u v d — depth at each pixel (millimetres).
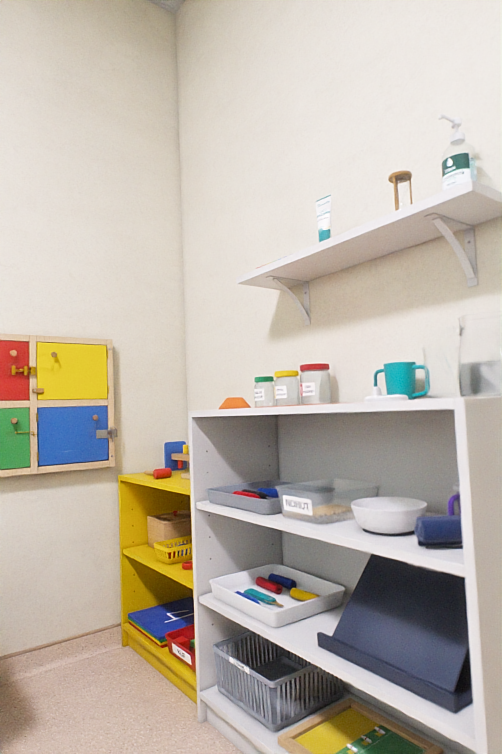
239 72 1952
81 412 1937
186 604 2057
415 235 1228
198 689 1485
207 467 1550
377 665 1012
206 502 1506
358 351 1460
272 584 1491
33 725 1495
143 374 2149
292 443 1659
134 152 2201
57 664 1854
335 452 1503
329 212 1419
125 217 2154
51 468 1859
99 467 1963
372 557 1235
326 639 1126
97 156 2101
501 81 1130
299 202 1669
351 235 1230
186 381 2267
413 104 1316
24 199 1918
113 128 2152
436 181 1260
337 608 1363
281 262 1442
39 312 1919
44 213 1957
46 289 1941
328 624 1264
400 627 1059
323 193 1579
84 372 1955
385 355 1383
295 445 1647
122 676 1758
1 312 1842
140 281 2172
